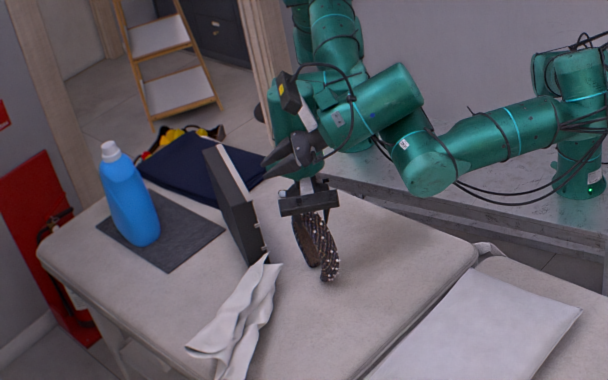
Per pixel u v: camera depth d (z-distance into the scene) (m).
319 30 1.682
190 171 2.179
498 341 1.545
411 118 1.493
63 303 2.454
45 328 2.544
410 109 1.454
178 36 3.548
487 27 2.719
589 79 1.561
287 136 1.538
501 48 2.740
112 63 4.361
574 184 2.156
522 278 1.803
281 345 1.656
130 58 3.365
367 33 3.080
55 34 4.047
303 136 1.455
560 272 2.738
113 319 1.794
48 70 2.242
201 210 2.056
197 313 1.740
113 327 2.170
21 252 2.350
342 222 1.988
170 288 1.810
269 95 1.506
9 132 2.199
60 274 1.906
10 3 2.034
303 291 1.789
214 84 4.010
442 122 2.525
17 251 2.360
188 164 2.210
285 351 1.641
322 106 1.421
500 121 1.496
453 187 2.239
